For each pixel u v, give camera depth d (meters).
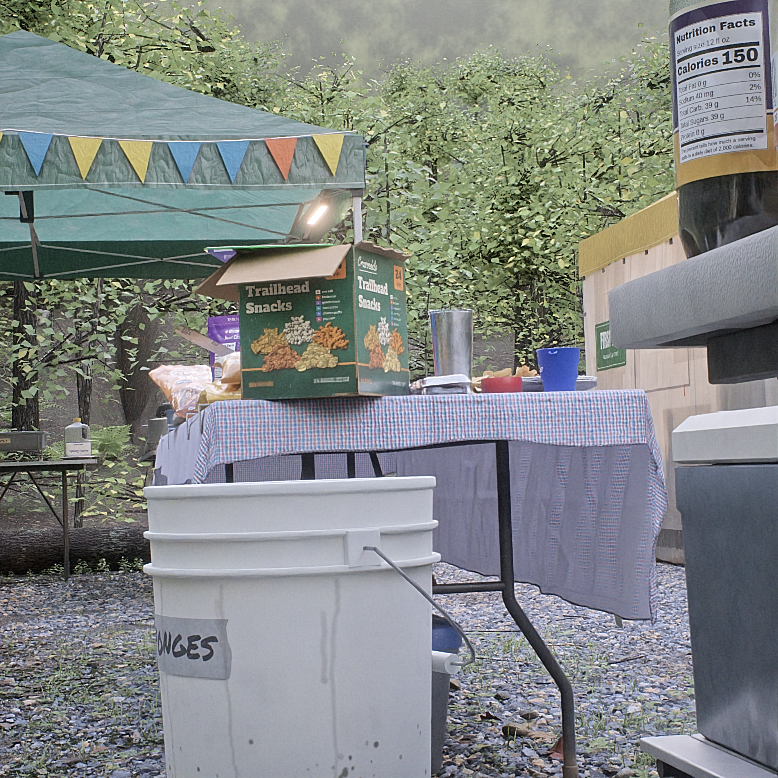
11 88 7.604
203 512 1.336
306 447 2.709
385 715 1.347
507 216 19.480
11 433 9.753
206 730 1.340
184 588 1.352
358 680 1.332
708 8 1.070
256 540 1.319
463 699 4.200
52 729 3.888
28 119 7.164
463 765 3.061
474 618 6.415
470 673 4.682
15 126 7.005
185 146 6.865
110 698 4.197
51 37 17.308
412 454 4.983
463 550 4.332
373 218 14.381
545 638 5.455
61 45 8.128
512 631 5.805
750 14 1.057
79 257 9.822
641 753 3.257
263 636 1.318
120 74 7.821
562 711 3.053
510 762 3.258
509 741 3.406
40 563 10.502
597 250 10.293
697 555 1.621
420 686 1.389
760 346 1.040
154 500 1.390
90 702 4.364
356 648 1.331
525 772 3.178
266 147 6.953
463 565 4.338
